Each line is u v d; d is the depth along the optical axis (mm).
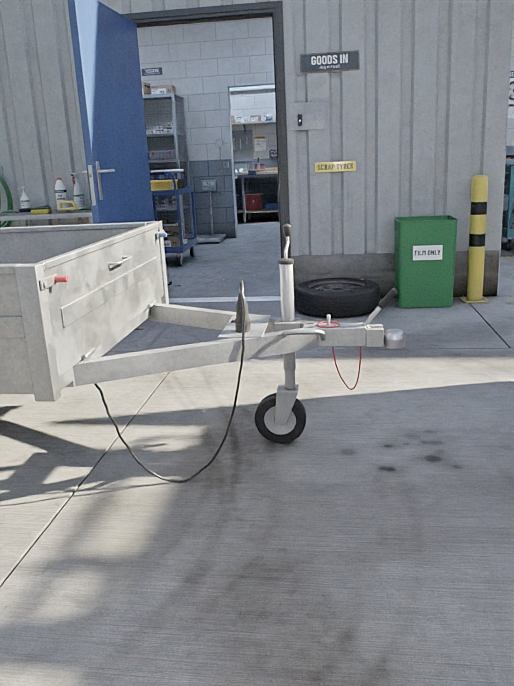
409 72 4360
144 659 1380
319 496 2021
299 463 2248
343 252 4756
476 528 1804
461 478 2087
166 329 4198
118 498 2068
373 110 4459
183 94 8716
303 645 1399
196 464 2279
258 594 1574
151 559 1736
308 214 4720
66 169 4831
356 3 4259
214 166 8942
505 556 1672
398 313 4321
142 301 2527
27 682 1330
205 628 1466
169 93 8180
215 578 1643
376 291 4338
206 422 2647
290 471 2193
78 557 1760
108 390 3089
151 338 3994
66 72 4647
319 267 4804
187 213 9181
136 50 4460
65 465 2319
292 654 1375
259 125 11516
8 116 4792
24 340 1720
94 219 3836
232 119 11338
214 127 8791
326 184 4623
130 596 1588
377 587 1577
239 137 11604
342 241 4741
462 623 1440
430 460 2222
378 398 2817
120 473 2238
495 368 3131
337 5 4297
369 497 2000
